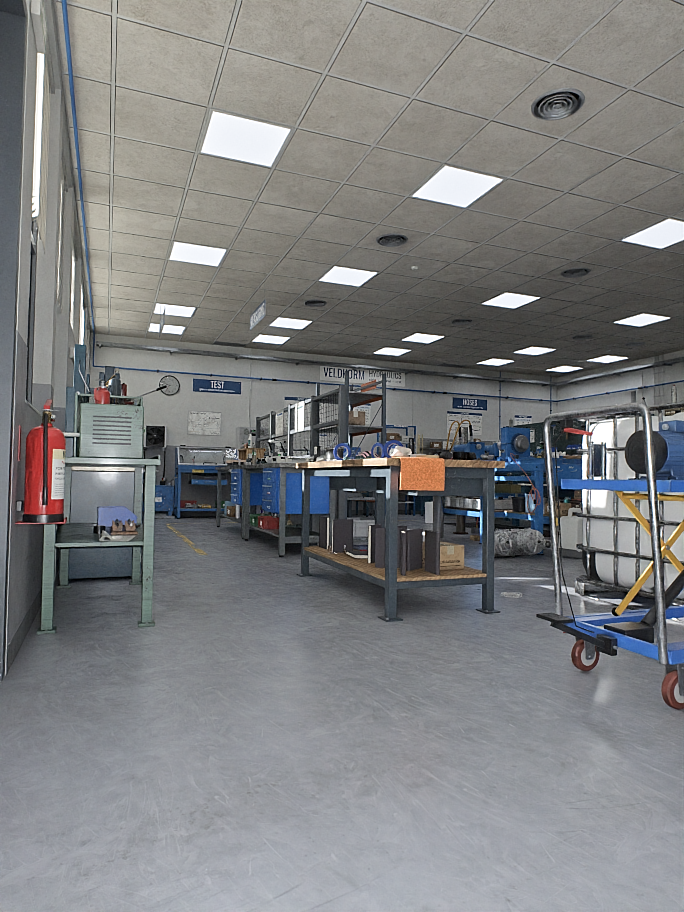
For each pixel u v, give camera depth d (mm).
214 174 4810
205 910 1020
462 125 4091
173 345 10819
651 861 1170
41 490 2324
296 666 2347
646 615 2207
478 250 6323
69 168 4590
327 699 2003
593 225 5658
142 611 2932
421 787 1440
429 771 1520
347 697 2024
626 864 1160
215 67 3545
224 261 6761
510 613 3337
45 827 1253
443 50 3376
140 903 1035
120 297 8196
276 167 4688
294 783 1450
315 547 4500
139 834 1234
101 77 3650
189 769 1511
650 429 1898
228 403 11155
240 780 1460
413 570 3444
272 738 1698
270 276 7248
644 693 2103
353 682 2174
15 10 2181
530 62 3462
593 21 3144
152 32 3271
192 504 10577
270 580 4283
